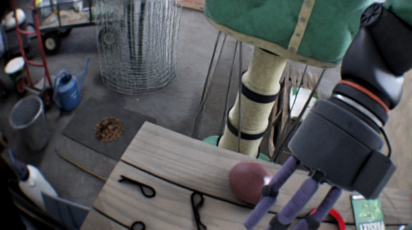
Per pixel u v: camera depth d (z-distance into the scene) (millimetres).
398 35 150
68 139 1110
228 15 419
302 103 1380
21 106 909
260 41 434
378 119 160
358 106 162
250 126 710
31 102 971
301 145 176
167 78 1796
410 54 152
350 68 177
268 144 1481
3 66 1349
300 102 1388
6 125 946
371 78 159
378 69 161
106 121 1285
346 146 152
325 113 171
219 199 315
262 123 718
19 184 551
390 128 1009
